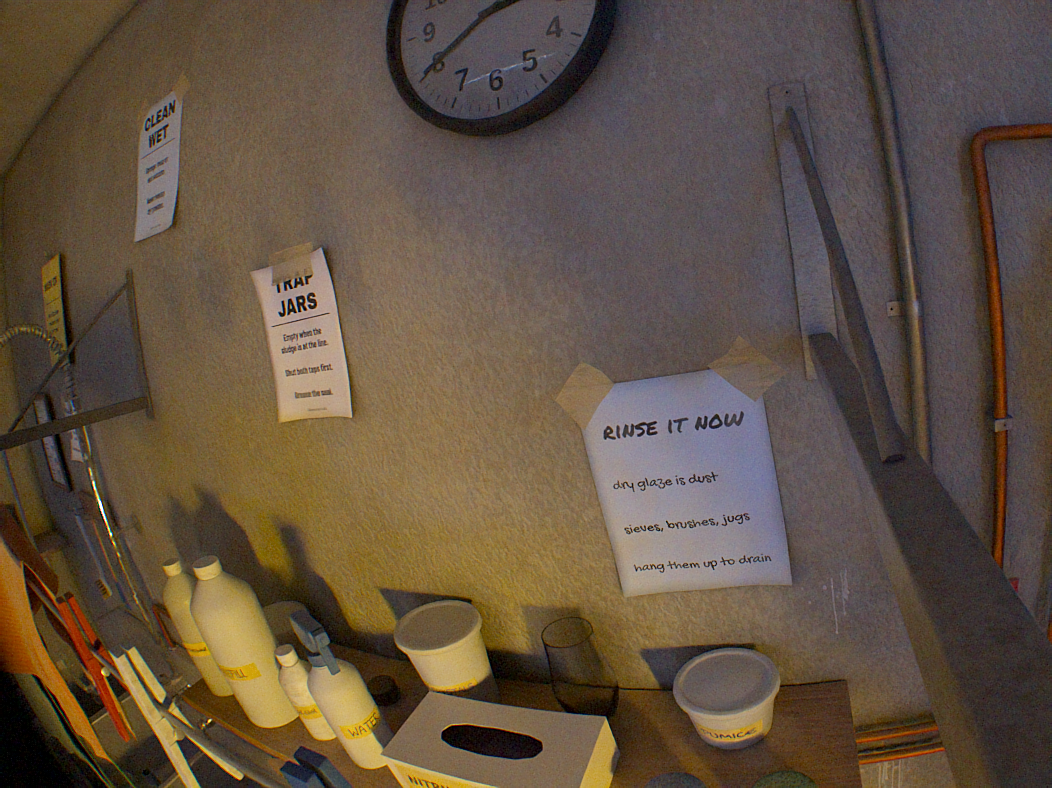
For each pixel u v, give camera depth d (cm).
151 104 60.7
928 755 58.8
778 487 56.6
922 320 52.0
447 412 59.0
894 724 58.6
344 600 64.0
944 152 52.4
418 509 60.7
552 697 58.5
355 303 59.0
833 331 54.3
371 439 60.4
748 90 53.4
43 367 73.2
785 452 56.2
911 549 13.7
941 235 53.2
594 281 56.3
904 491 17.4
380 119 56.7
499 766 39.1
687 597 58.7
